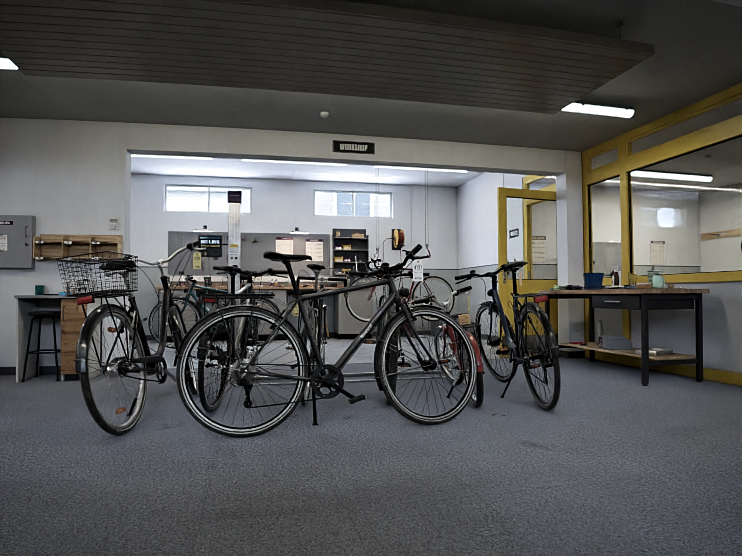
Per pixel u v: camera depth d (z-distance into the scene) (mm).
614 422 2962
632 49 3071
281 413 2765
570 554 1446
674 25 3153
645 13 3027
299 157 5388
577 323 6039
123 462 2269
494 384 4296
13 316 4731
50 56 3090
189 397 2661
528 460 2305
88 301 2542
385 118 4978
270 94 4354
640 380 4391
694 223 9035
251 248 9067
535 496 1885
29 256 4702
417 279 2838
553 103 3973
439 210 9872
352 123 5122
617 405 3416
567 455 2366
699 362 4246
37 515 1686
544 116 4897
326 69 3378
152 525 1640
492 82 3589
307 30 2864
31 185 4793
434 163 5694
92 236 4898
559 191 6192
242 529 1625
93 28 2777
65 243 4704
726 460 2223
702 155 6611
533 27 2922
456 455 2394
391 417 3158
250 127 5218
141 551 1465
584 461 2274
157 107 4609
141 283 8664
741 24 3101
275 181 9203
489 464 2259
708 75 3880
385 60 3249
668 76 3924
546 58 3201
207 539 1552
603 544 1499
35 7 2538
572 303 6031
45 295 4352
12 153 4760
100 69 3303
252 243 9073
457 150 5758
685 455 2316
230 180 9031
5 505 1756
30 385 4178
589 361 5694
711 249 8804
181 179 8848
